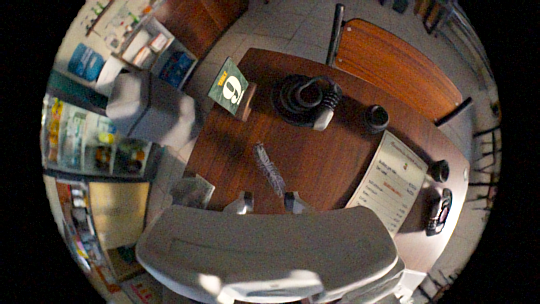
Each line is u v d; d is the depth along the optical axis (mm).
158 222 73
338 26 227
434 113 211
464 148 495
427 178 164
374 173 201
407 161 185
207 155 279
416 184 171
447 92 136
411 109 198
